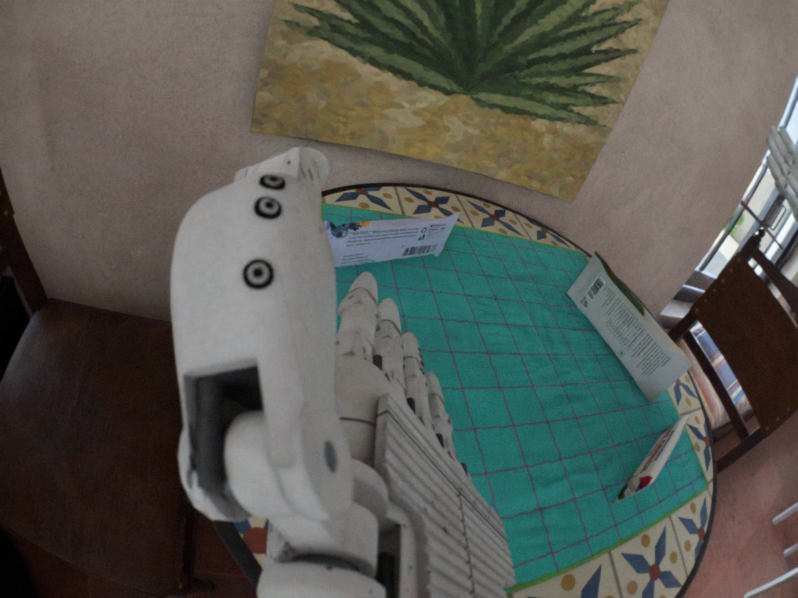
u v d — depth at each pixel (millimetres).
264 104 439
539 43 418
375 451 65
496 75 454
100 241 558
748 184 689
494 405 304
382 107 473
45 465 309
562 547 216
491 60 437
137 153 467
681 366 323
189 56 386
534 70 450
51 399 381
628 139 584
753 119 530
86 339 478
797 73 386
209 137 485
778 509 1069
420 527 59
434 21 389
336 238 332
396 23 387
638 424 331
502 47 422
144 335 530
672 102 520
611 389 360
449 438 148
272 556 52
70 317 486
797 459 1488
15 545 356
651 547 221
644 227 760
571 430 304
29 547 386
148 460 396
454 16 386
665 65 462
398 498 60
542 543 217
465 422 284
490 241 505
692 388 413
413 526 60
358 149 552
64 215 493
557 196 623
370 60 421
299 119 465
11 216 351
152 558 302
